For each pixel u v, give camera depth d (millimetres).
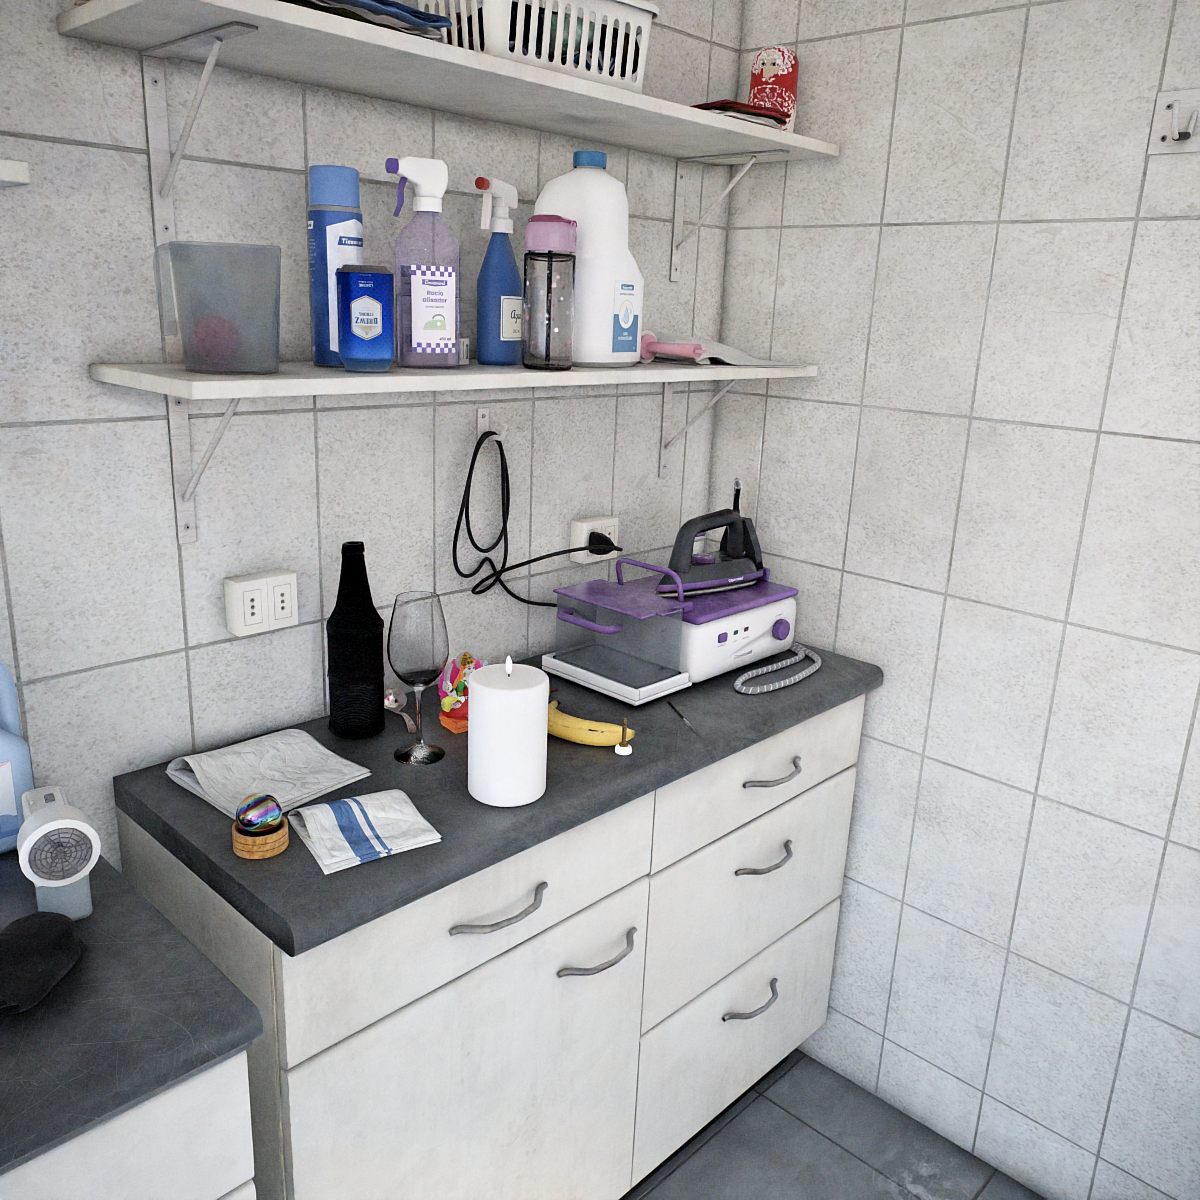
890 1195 1827
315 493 1436
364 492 1493
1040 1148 1824
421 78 1233
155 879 1268
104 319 1186
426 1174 1292
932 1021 1935
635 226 1771
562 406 1741
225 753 1330
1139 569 1543
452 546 1635
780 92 1693
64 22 1072
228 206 1260
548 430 1730
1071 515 1599
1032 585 1660
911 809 1888
